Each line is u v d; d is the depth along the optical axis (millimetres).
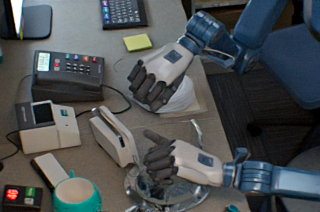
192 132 2517
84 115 2685
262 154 3591
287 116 3770
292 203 2985
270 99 3864
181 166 2151
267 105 3833
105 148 2536
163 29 3025
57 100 2719
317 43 3401
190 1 3760
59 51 2951
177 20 3064
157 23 3055
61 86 2715
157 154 2188
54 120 2522
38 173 2475
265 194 2200
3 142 2603
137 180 2443
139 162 2512
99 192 2424
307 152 3180
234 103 3853
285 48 3384
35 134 2509
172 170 2145
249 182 2180
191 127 2514
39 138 2522
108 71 2852
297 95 3170
